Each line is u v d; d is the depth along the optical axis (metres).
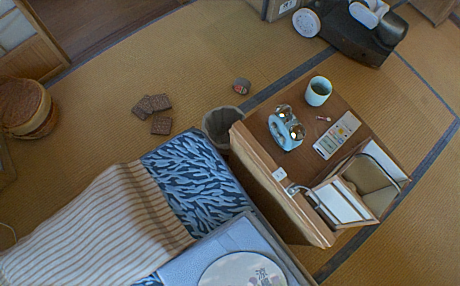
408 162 1.406
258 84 1.584
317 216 0.680
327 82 0.795
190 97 1.554
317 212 0.701
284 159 0.788
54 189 1.358
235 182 0.861
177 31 1.740
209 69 1.624
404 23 1.339
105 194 0.763
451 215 1.285
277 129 0.734
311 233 0.719
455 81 1.622
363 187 0.676
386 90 1.579
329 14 1.587
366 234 1.269
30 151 1.438
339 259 1.229
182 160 0.889
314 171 0.774
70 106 1.543
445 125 1.492
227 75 1.607
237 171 1.094
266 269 0.682
